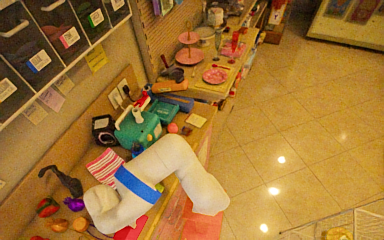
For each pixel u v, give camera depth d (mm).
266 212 1592
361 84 2261
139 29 843
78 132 768
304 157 1818
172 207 879
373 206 1559
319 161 1789
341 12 2324
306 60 2534
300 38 2801
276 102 2183
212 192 379
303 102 2162
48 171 704
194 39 1060
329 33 2581
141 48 931
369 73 2353
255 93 2273
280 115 2086
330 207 1578
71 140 751
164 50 1064
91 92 775
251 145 1918
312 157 1814
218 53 1192
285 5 2295
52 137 687
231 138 1974
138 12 776
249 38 1258
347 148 1839
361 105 2098
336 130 1949
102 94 813
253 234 1515
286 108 2131
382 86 2230
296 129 1983
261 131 1995
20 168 619
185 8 1199
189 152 353
